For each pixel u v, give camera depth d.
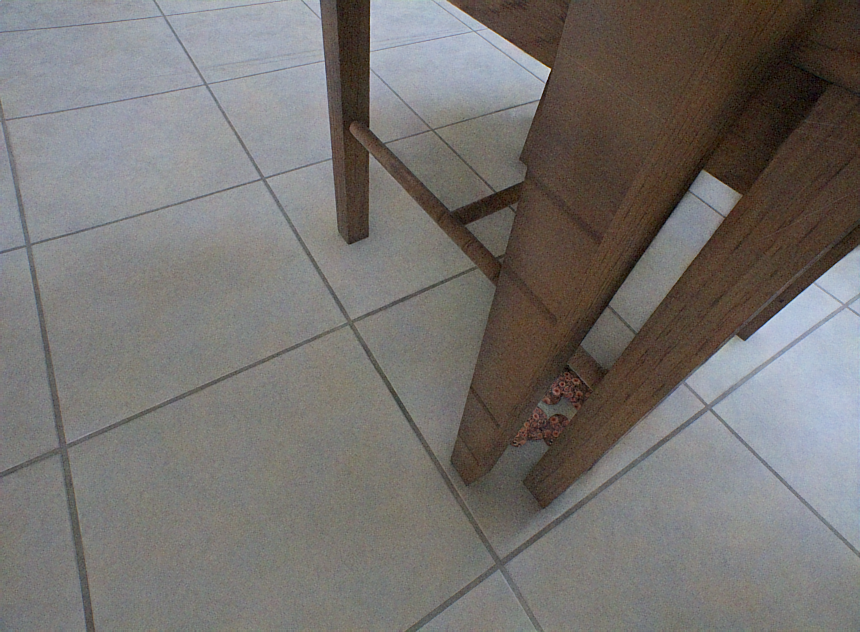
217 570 0.417
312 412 0.515
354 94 0.473
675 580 0.443
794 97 0.164
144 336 0.554
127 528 0.432
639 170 0.140
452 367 0.564
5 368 0.517
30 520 0.431
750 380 0.588
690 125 0.136
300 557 0.429
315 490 0.466
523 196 0.195
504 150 0.844
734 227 0.187
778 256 0.178
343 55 0.432
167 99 0.855
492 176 0.795
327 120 0.855
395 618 0.407
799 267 0.174
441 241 0.691
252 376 0.535
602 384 0.304
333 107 0.495
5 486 0.446
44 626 0.387
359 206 0.618
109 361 0.531
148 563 0.417
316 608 0.406
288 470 0.475
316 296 0.611
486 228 0.716
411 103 0.914
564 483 0.410
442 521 0.458
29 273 0.596
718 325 0.213
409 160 0.802
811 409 0.570
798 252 0.172
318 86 0.924
